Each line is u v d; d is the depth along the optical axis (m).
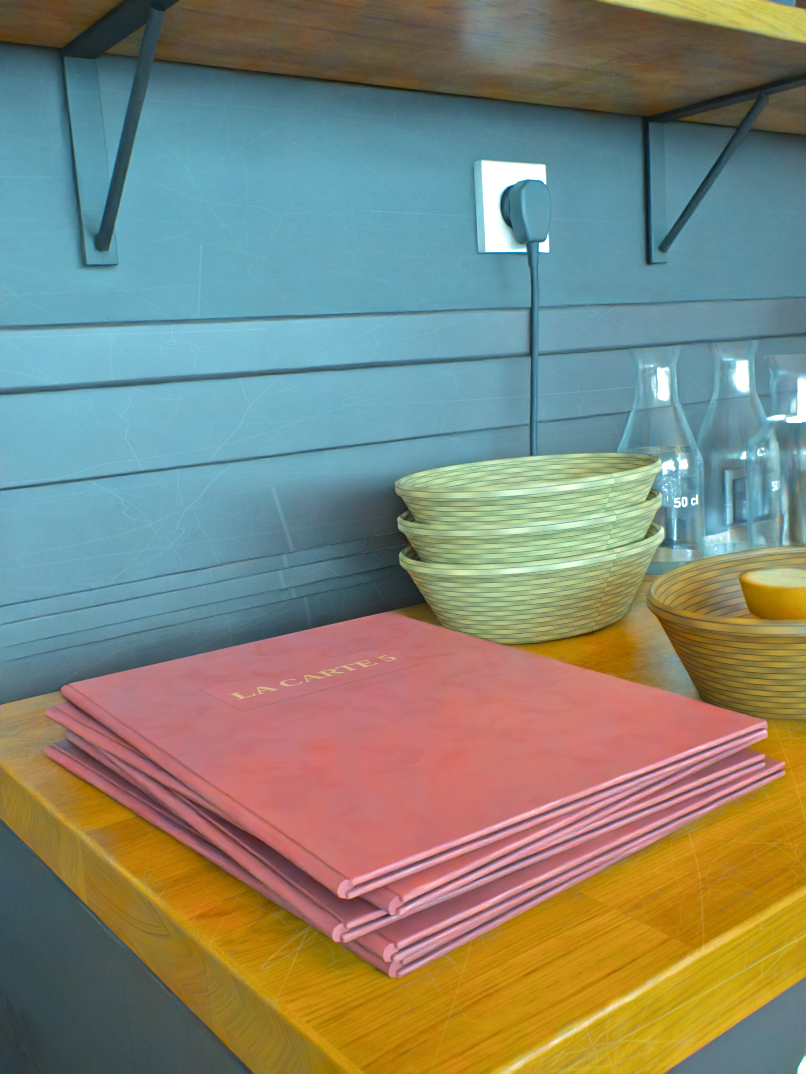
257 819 0.427
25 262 0.736
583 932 0.396
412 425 0.935
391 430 0.922
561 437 1.064
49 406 0.744
